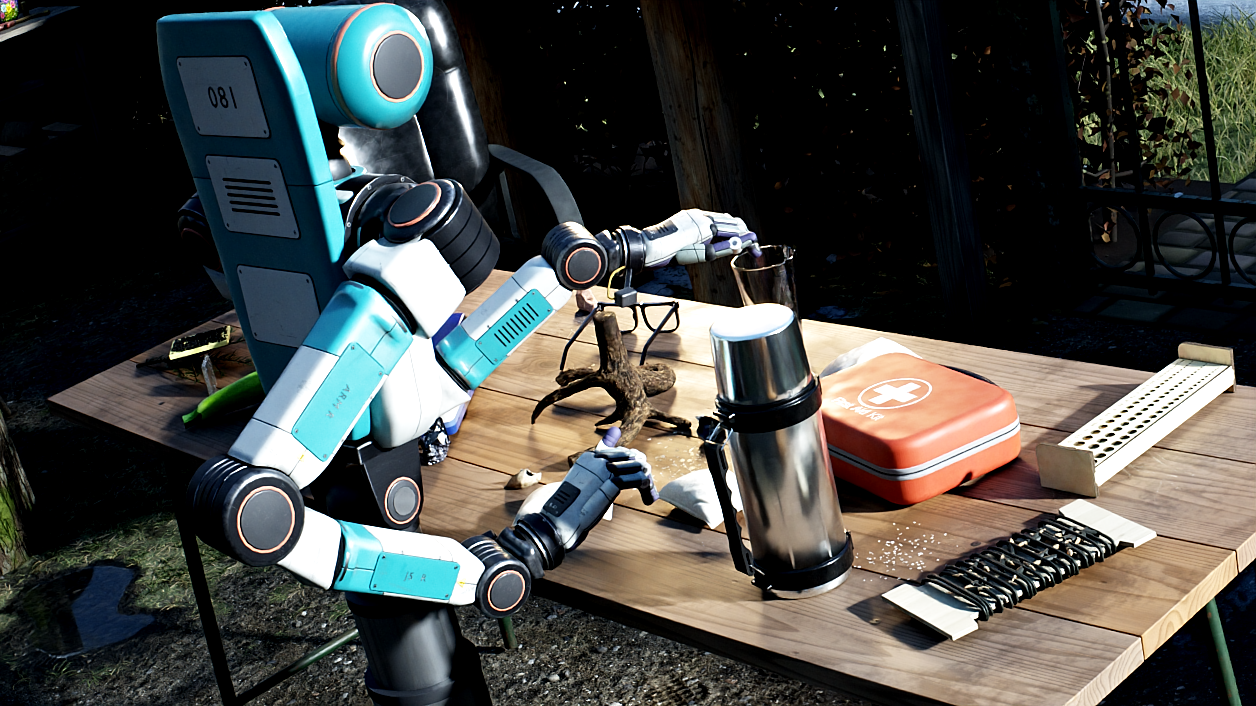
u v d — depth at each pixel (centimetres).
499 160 418.5
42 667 366.4
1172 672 321.0
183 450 265.7
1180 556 202.2
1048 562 199.8
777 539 202.4
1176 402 229.3
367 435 208.7
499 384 273.7
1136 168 452.5
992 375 253.2
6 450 416.9
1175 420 228.1
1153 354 445.4
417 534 200.4
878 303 498.8
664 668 343.8
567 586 213.9
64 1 804.2
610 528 226.3
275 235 200.2
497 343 244.5
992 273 508.2
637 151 667.1
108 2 721.8
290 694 348.1
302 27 202.6
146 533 424.3
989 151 483.9
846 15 500.9
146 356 306.7
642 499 216.1
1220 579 199.6
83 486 455.1
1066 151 461.7
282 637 370.0
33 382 534.4
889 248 514.0
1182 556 202.2
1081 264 470.8
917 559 209.7
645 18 447.4
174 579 399.9
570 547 209.8
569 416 259.5
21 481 421.1
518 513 227.4
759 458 199.4
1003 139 508.7
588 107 611.3
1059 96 457.3
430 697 216.8
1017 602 196.3
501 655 354.6
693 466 239.4
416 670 216.7
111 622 383.1
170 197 709.6
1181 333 454.3
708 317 287.3
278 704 344.9
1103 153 504.2
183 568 404.6
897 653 191.9
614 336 252.6
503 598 203.9
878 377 236.5
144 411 282.6
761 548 203.9
